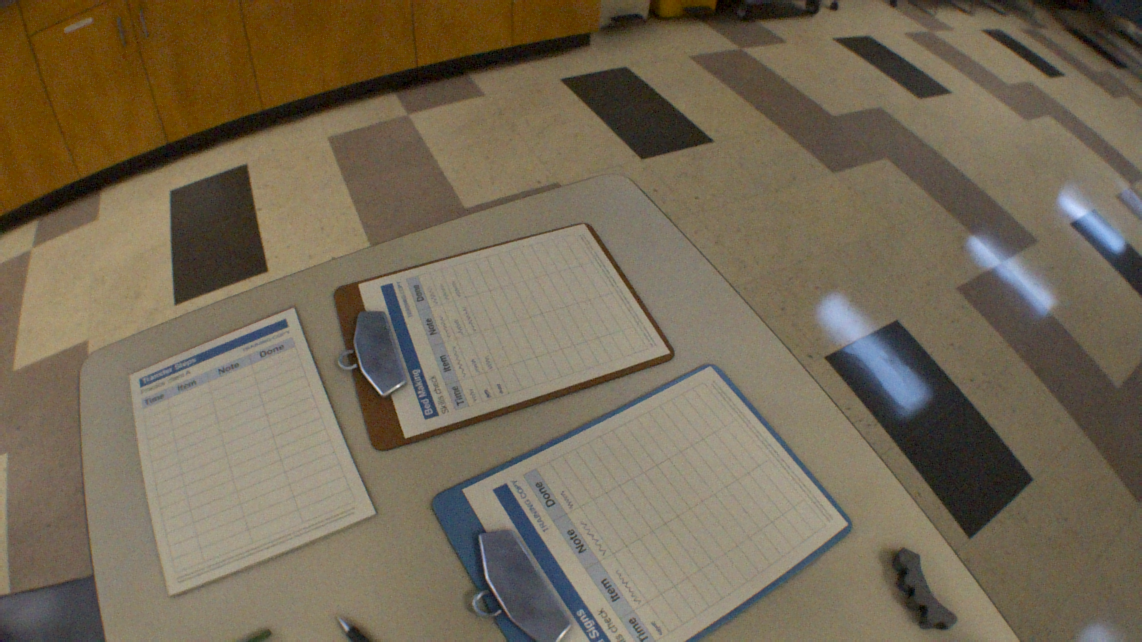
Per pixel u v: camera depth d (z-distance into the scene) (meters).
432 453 0.619
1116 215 2.264
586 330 0.720
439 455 0.618
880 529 0.574
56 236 1.912
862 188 2.182
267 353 0.682
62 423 1.422
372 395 0.655
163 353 0.679
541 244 0.806
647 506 0.587
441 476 0.604
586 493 0.594
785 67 2.764
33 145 1.769
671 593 0.532
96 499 0.550
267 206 2.006
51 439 1.386
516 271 0.774
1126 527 1.301
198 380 0.653
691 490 0.598
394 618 0.511
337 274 0.769
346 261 0.784
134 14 1.703
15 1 1.404
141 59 1.824
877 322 1.765
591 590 0.533
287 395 0.648
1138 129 2.965
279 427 0.623
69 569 1.165
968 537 1.326
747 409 0.659
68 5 1.537
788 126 2.417
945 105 2.698
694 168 2.191
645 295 0.763
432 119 2.343
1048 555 1.276
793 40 2.983
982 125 2.616
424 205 2.015
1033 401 1.588
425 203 2.022
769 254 1.926
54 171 1.884
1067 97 3.046
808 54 2.887
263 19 1.975
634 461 0.617
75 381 1.515
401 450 0.620
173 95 1.982
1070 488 1.397
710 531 0.571
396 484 0.595
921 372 1.651
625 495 0.593
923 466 1.458
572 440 0.630
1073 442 1.493
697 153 2.251
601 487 0.598
